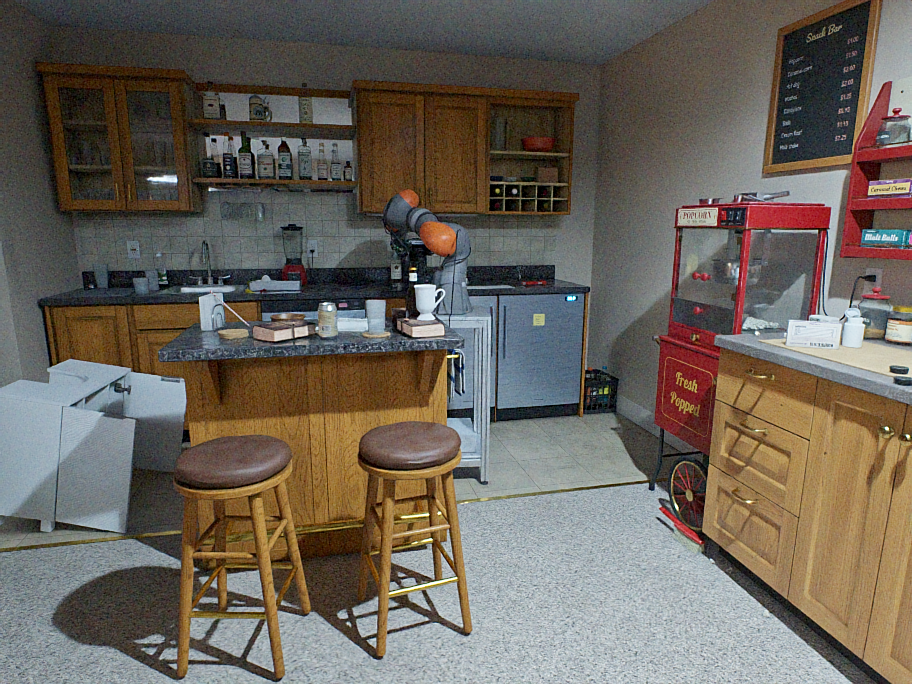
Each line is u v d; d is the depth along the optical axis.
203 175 3.573
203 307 2.129
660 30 3.435
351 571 2.215
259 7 3.096
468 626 1.853
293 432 2.185
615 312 4.136
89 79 3.190
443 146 3.713
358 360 2.188
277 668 1.660
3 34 2.866
